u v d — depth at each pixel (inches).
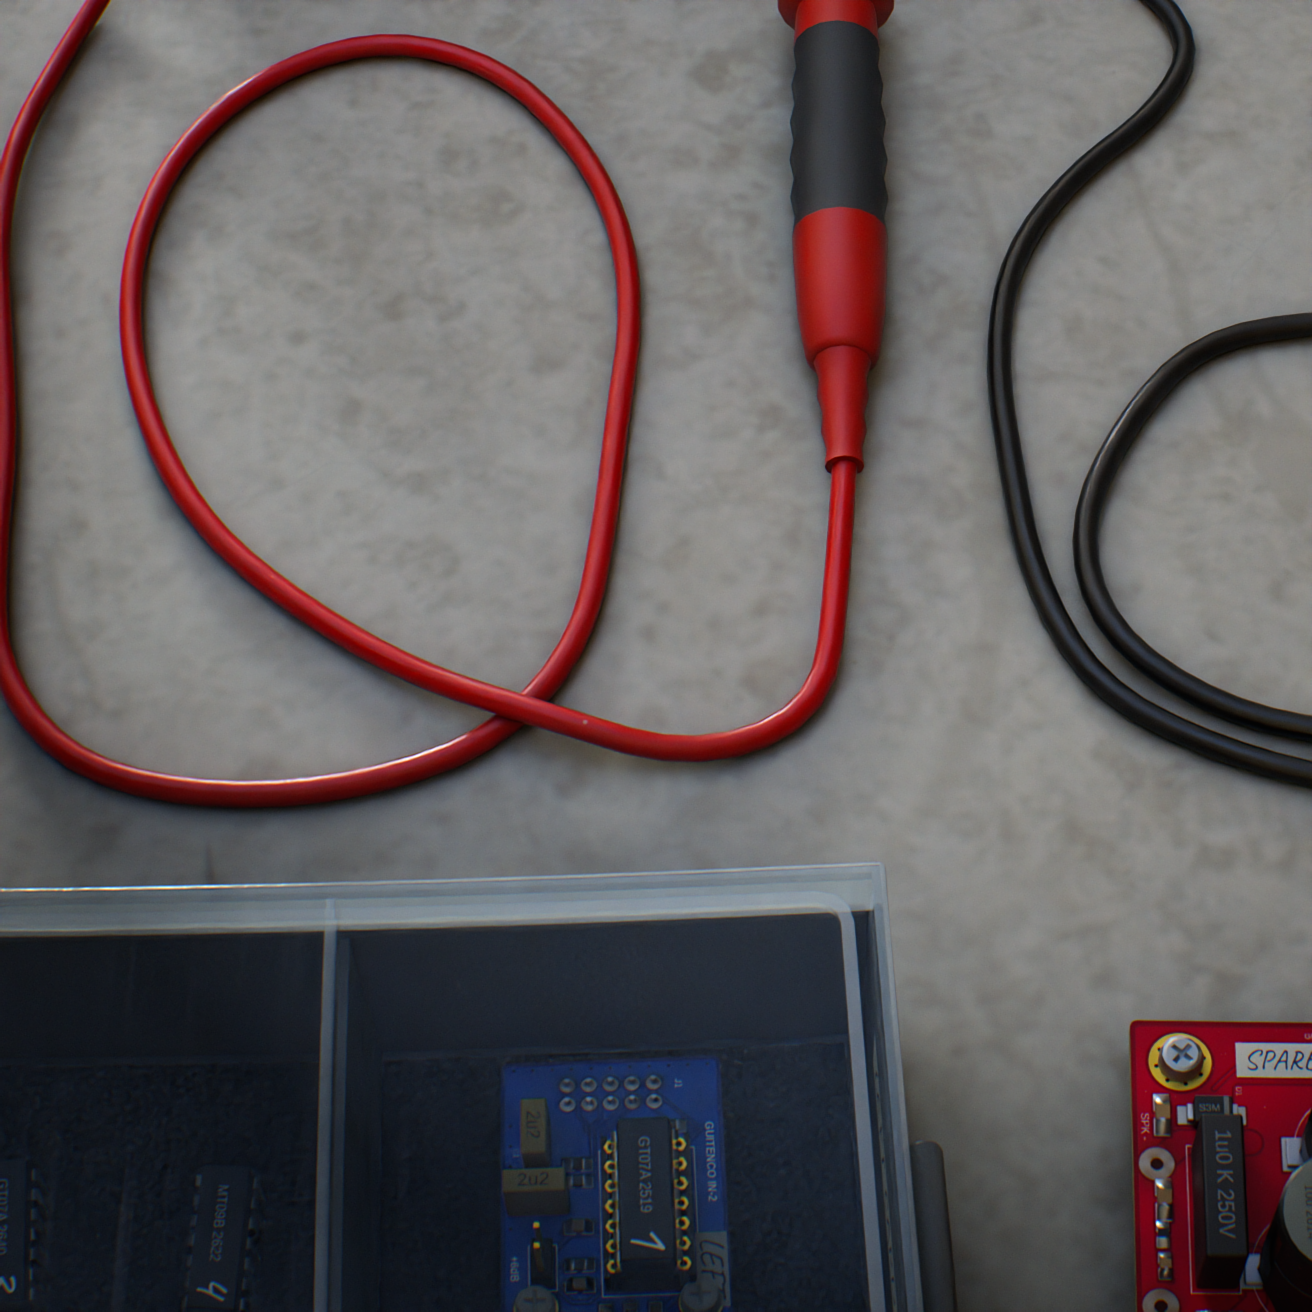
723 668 15.14
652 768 14.71
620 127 17.68
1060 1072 13.72
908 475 16.07
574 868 14.29
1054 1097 13.63
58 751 14.36
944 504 15.95
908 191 17.48
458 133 17.57
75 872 14.04
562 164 17.45
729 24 18.33
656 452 16.06
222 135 17.44
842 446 15.81
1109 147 17.64
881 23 18.11
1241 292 17.11
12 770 14.40
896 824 14.59
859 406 16.01
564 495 15.82
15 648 14.89
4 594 14.99
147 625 15.06
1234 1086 13.23
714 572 15.55
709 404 16.31
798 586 15.52
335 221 17.03
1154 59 18.36
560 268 16.90
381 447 15.95
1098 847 14.57
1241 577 15.74
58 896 13.94
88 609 15.09
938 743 14.92
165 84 17.70
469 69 17.84
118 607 15.12
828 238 16.50
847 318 16.20
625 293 16.63
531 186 17.32
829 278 16.34
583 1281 12.07
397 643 15.10
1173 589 15.66
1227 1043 13.38
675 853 14.39
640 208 17.25
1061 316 16.90
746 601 15.44
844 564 15.40
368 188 17.22
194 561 15.35
